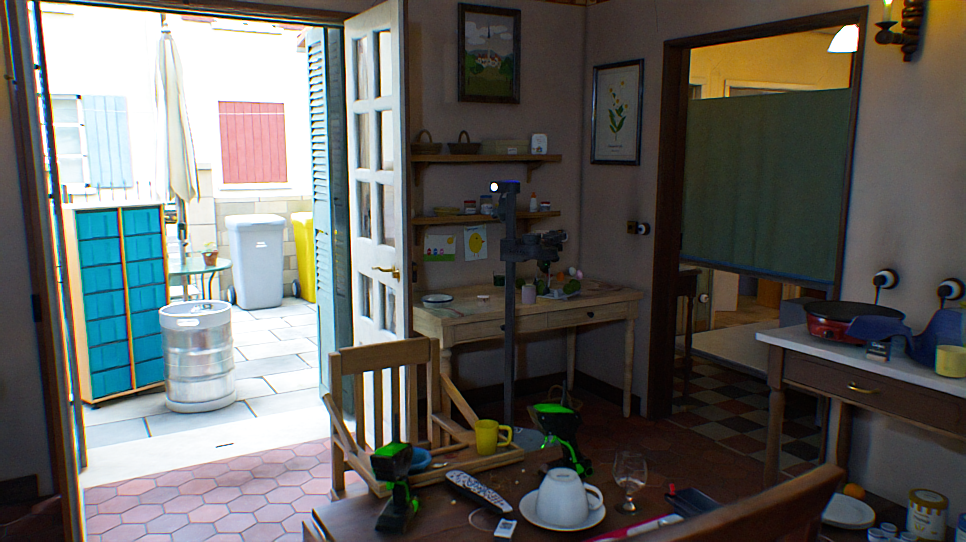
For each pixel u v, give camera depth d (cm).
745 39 346.0
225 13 337.3
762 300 708.9
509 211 310.8
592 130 434.3
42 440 322.0
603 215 435.2
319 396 442.3
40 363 315.6
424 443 221.2
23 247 307.1
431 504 165.3
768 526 104.3
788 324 480.9
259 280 679.4
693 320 602.1
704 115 449.7
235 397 444.8
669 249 400.3
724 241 444.2
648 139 396.7
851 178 297.7
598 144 432.8
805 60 622.1
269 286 685.5
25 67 237.7
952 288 263.9
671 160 390.7
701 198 457.6
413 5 377.9
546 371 460.7
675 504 286.1
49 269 249.8
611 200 427.7
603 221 435.7
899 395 235.1
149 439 385.4
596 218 441.2
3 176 299.8
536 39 419.0
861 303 278.6
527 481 176.7
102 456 364.7
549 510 154.9
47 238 248.1
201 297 703.9
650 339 406.9
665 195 392.5
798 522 109.4
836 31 618.9
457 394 213.0
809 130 388.6
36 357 315.8
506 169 422.3
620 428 402.2
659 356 409.2
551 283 428.1
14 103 296.7
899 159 280.4
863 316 253.0
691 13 363.2
